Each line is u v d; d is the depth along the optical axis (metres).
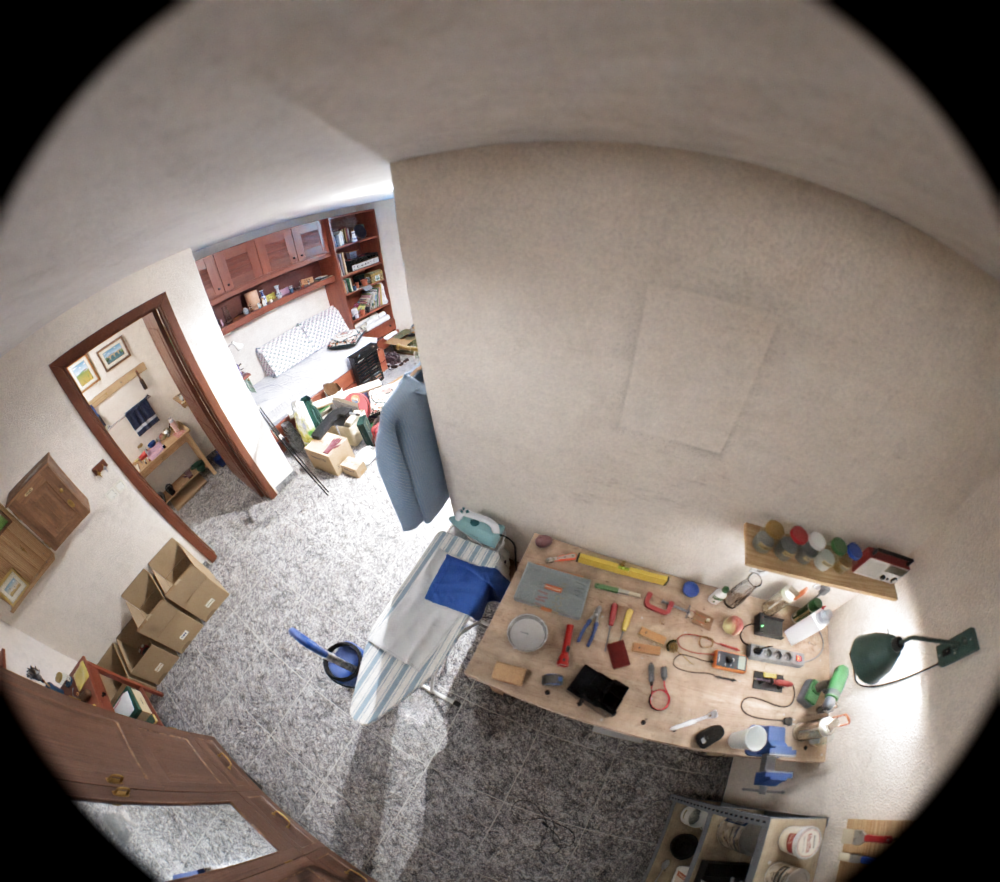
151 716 0.970
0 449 0.546
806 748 0.601
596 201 0.583
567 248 0.681
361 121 0.280
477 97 0.252
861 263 0.380
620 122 0.331
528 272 0.760
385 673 1.023
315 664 1.693
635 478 1.040
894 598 0.598
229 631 1.769
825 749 0.566
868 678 0.434
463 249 0.783
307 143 0.313
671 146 0.430
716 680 0.903
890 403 0.490
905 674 0.440
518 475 1.284
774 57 0.075
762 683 0.845
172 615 1.502
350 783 1.157
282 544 2.385
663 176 0.489
